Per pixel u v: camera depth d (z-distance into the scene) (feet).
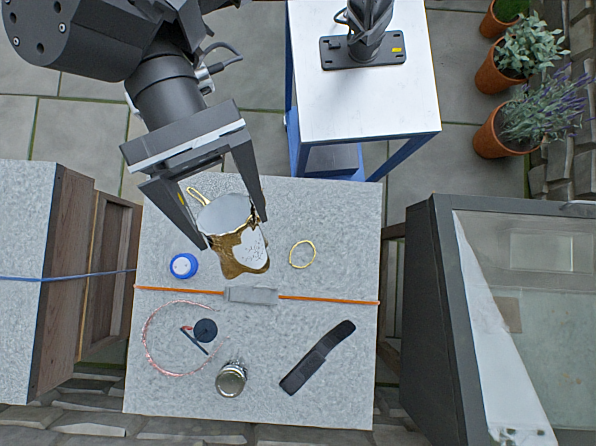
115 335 3.483
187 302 2.096
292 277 2.221
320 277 2.222
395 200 5.139
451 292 2.185
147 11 0.766
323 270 2.226
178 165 0.852
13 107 5.251
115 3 0.673
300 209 2.262
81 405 3.710
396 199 5.141
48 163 2.285
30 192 2.266
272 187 2.275
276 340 2.184
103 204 3.039
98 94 5.277
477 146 5.088
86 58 0.696
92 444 3.031
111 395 4.102
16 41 0.678
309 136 2.314
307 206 2.264
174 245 2.237
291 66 3.466
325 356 2.148
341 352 2.178
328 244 2.241
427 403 2.356
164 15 0.761
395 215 5.118
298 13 2.396
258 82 5.302
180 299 2.189
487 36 5.348
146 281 2.215
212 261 2.229
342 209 2.263
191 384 2.157
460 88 5.308
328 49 2.337
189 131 0.859
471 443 1.828
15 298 2.202
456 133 5.237
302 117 2.326
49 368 2.354
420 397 2.478
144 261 2.227
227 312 2.199
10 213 2.253
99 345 3.122
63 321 2.479
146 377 2.160
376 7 1.693
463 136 5.233
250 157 0.915
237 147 0.880
